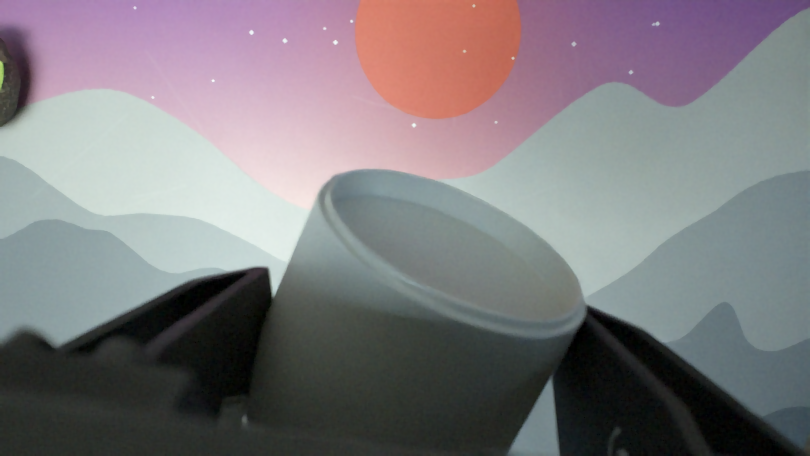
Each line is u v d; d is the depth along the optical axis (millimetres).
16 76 375
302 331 74
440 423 68
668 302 431
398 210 105
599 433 69
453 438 70
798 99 386
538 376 72
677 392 72
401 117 397
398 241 90
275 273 433
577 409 78
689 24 374
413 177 109
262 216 421
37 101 401
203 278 81
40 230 429
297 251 81
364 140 403
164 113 401
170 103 399
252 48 387
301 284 75
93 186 418
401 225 98
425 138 401
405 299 62
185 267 434
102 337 68
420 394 66
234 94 396
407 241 92
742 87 384
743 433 64
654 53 380
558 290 93
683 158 400
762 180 402
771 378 447
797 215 409
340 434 72
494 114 395
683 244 418
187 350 61
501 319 63
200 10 381
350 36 383
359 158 406
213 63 390
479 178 408
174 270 435
